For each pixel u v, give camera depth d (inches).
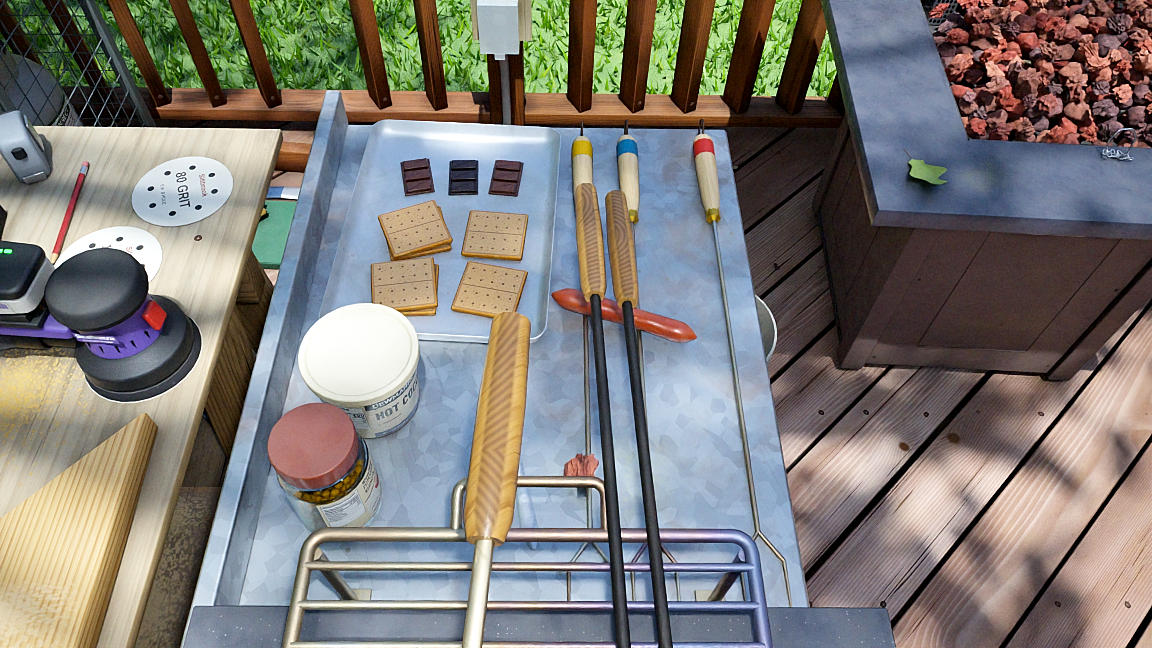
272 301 30.17
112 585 29.62
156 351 33.71
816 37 79.76
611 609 20.28
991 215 47.71
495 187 36.00
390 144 37.86
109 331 31.88
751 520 27.59
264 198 42.00
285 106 86.83
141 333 33.02
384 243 34.31
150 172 42.17
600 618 22.14
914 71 55.49
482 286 32.75
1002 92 52.33
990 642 58.97
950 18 60.69
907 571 61.95
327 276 33.42
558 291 31.89
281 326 29.59
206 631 21.75
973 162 50.33
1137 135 52.27
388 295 32.09
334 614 22.07
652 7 77.49
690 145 38.43
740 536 21.38
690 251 34.57
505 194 35.98
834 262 76.05
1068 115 53.78
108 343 32.48
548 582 26.24
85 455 31.20
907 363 71.35
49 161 42.58
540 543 26.99
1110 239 57.69
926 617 59.93
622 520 27.51
